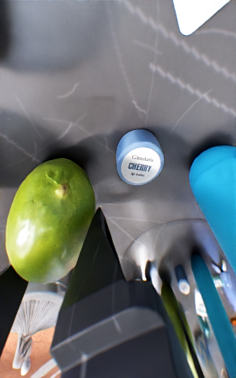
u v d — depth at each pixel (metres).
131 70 0.108
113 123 0.127
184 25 0.095
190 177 0.141
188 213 0.192
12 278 0.119
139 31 0.098
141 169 0.131
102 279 0.052
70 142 0.134
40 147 0.134
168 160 0.150
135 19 0.095
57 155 0.140
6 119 0.121
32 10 0.091
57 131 0.128
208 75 0.114
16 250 0.097
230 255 0.106
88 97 0.115
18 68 0.104
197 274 0.164
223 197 0.112
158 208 0.186
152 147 0.120
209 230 0.190
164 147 0.142
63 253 0.099
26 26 0.094
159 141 0.139
